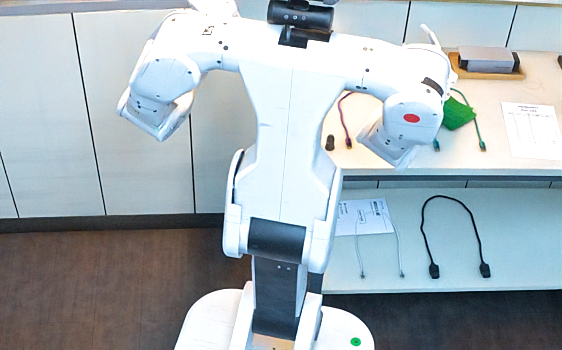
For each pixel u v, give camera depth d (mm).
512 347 2765
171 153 2755
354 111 2234
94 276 2935
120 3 2272
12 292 2895
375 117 1763
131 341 2780
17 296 2885
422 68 1501
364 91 1516
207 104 2585
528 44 2398
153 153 2752
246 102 2582
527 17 2317
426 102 1475
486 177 2171
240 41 1504
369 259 2676
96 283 2917
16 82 2482
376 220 2767
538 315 2839
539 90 2301
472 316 2838
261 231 1813
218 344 2329
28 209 2956
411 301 2874
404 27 2353
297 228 1801
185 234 3044
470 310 2852
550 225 2763
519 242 2719
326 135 2179
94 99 2553
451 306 2862
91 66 2446
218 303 2409
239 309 2192
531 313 2844
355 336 2344
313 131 1598
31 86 2498
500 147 2162
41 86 2500
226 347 2324
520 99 2276
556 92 2298
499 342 2776
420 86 1487
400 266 2655
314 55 1486
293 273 1929
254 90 1560
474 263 2668
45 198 2912
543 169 2121
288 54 1494
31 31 2330
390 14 2316
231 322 2371
